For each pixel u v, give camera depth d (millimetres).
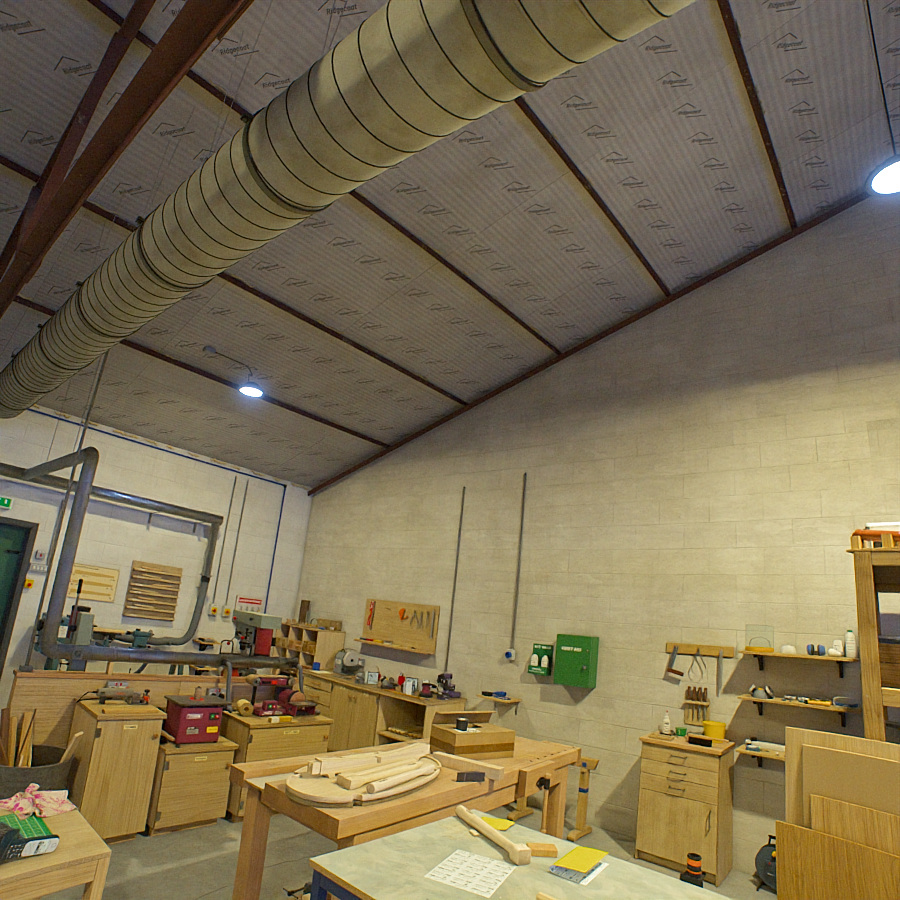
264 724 4000
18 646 5272
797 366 4489
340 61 1367
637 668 4680
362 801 2269
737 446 4661
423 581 6547
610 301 5473
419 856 1828
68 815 1874
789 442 4379
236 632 4997
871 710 2096
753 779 3840
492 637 5727
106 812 3147
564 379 6062
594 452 5579
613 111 3627
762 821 3720
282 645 7195
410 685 5532
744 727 3991
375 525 7343
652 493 5062
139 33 2798
